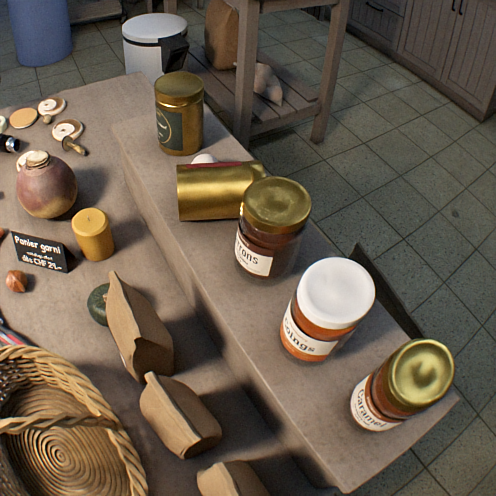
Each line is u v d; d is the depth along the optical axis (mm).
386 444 262
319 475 291
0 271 598
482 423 754
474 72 2156
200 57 2283
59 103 989
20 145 852
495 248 1426
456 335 1121
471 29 2081
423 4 2402
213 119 716
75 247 655
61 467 330
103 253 626
